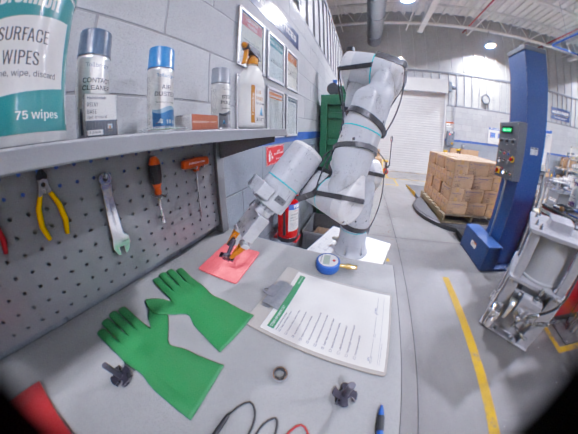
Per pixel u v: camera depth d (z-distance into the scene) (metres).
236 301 0.398
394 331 0.289
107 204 0.317
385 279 0.453
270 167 1.184
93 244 0.289
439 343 0.716
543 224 0.546
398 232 2.196
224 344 0.277
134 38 0.353
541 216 0.629
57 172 0.224
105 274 0.306
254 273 0.506
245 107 0.454
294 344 0.287
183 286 0.421
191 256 0.557
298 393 0.190
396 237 2.086
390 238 2.080
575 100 2.116
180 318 0.324
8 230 0.129
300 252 0.612
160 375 0.186
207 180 0.642
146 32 0.378
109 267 0.318
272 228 1.294
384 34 5.147
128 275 0.362
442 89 4.587
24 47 0.068
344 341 0.285
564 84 2.283
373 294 0.403
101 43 0.207
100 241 0.306
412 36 4.767
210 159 0.648
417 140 5.405
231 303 0.391
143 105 0.424
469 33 3.736
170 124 0.378
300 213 1.911
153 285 0.404
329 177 0.484
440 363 0.586
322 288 0.443
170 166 0.494
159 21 0.402
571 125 2.402
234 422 0.137
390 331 0.291
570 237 0.345
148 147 0.190
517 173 1.032
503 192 1.214
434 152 2.786
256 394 0.187
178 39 0.479
